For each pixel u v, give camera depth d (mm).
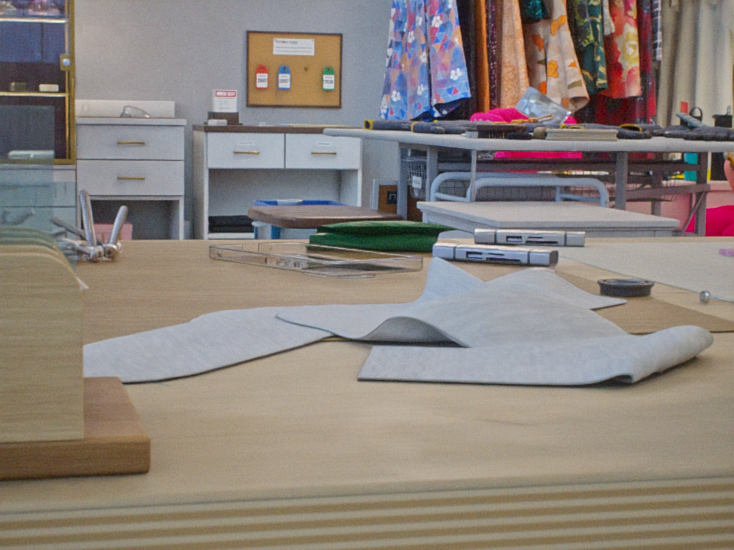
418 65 6819
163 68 7031
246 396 566
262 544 430
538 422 528
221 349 659
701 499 464
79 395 436
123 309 792
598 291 907
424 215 3509
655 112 7097
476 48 6913
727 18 7176
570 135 3608
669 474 461
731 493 467
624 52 7096
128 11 6960
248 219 6890
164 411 536
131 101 6966
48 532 414
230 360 632
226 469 452
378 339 693
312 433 504
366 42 7265
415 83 6853
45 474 436
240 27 7101
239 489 429
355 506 436
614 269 1042
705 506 465
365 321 733
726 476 466
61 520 414
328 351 674
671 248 1211
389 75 7155
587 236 3040
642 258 1124
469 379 598
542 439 501
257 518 429
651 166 4339
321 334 703
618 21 7128
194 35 7050
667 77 7542
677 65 7440
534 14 6921
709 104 7356
